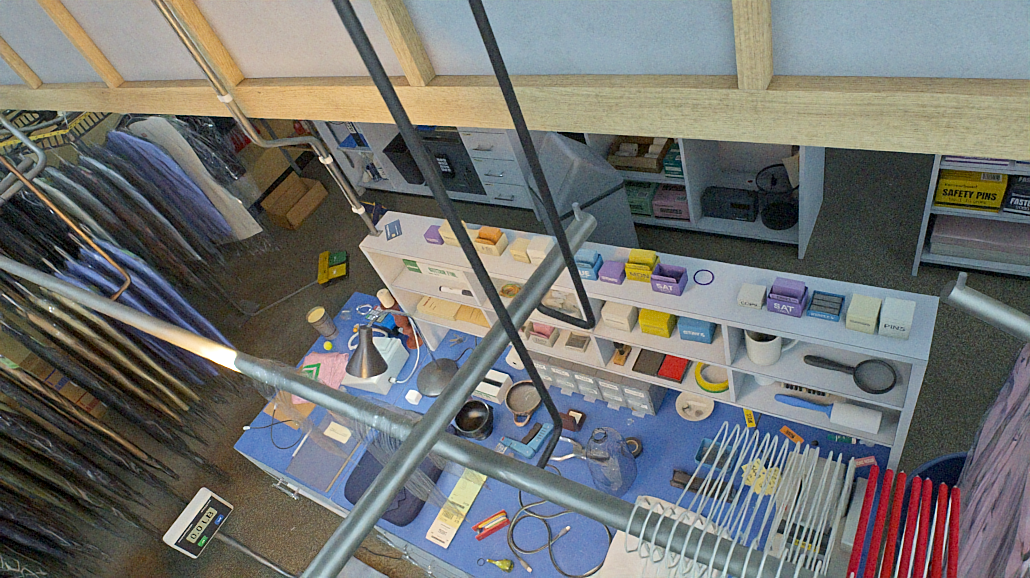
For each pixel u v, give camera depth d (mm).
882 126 795
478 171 3858
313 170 5313
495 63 453
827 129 837
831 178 3417
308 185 4996
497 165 3724
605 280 1506
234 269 4697
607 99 980
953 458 1949
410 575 2687
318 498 2199
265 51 1378
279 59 1376
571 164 2833
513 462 626
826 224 3221
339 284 4170
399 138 4413
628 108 973
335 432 2179
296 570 2873
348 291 4092
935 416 2428
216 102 1581
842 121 817
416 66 1131
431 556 2055
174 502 3375
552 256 714
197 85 1578
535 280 699
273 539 3022
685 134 959
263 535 3056
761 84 834
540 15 965
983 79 724
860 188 3306
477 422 2007
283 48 1339
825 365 1378
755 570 494
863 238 3091
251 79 1478
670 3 848
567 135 4469
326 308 4049
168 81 1679
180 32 1337
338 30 1211
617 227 3129
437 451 669
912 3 704
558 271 711
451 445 661
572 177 2839
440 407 630
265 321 4163
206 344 908
